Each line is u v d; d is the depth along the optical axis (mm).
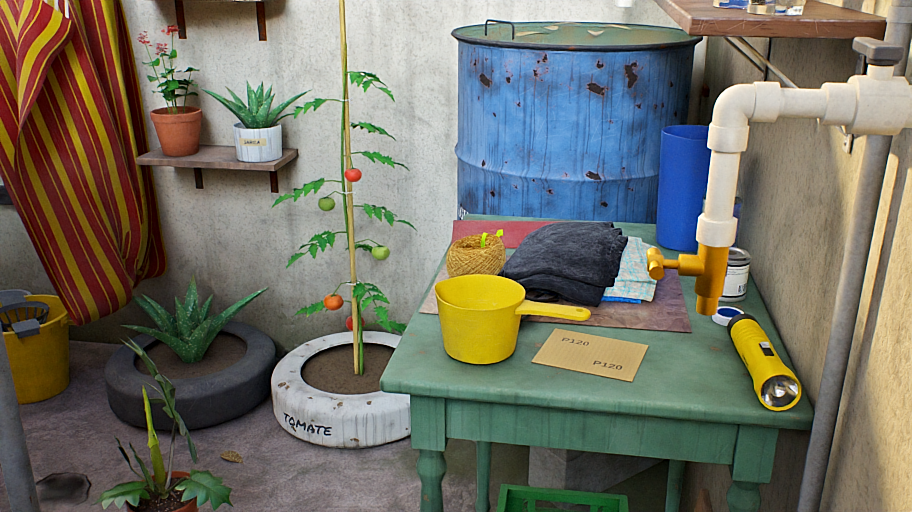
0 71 2299
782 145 1311
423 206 2577
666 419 1077
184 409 2363
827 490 976
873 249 873
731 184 622
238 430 2432
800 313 1143
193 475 1893
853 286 860
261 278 2763
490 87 1829
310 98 2512
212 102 2568
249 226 2701
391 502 2120
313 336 2810
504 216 1737
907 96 571
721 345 1175
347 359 2595
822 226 1064
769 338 1197
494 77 1813
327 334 2798
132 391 2371
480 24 2145
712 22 858
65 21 2212
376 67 2445
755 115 598
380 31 2405
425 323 1238
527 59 1749
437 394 1072
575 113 1759
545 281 1289
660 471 2253
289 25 2442
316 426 2292
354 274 2387
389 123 2499
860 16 874
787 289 1223
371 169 2561
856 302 867
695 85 2173
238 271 2767
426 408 1123
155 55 2543
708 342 1184
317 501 2122
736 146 607
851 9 978
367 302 2318
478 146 1909
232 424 2462
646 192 1866
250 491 2159
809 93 593
